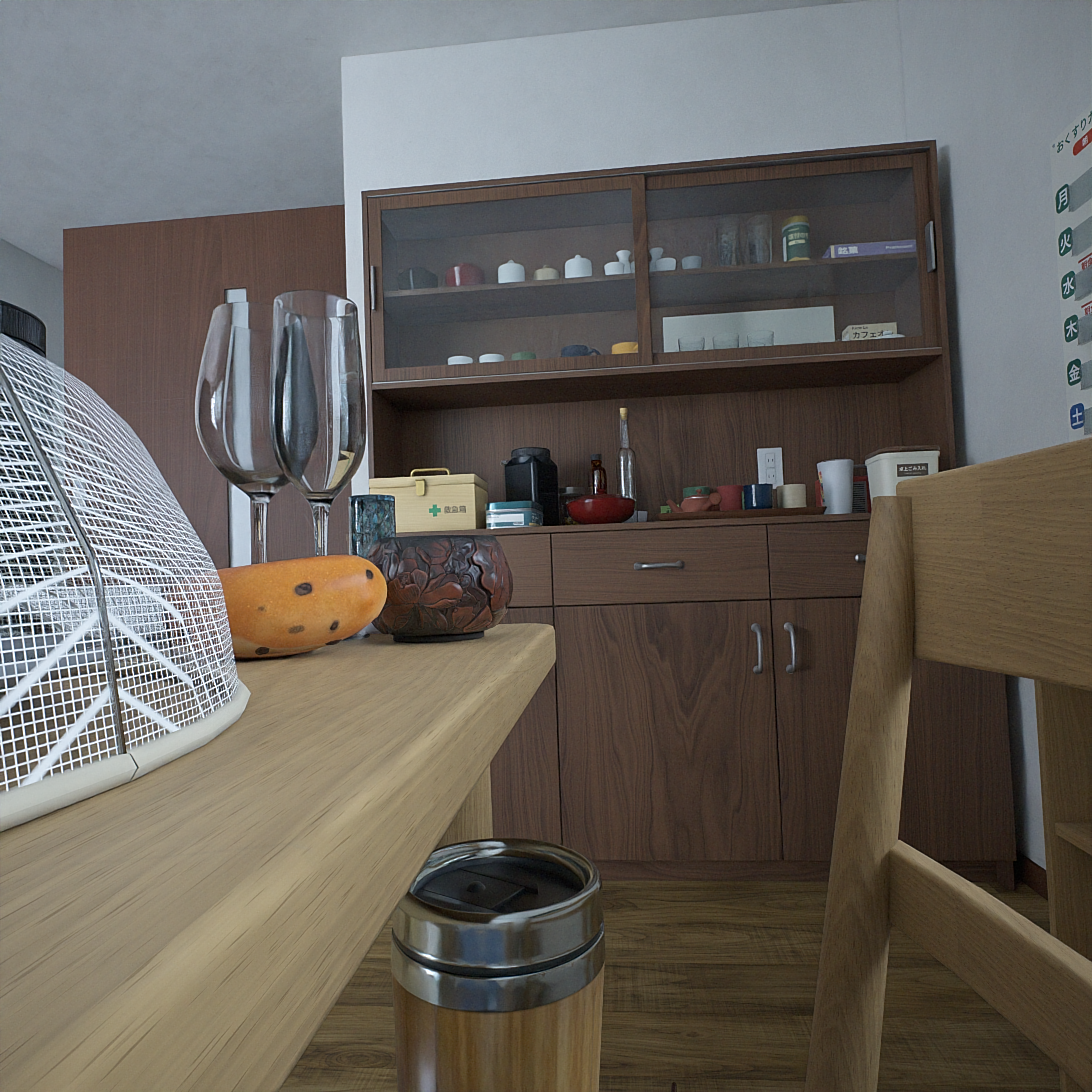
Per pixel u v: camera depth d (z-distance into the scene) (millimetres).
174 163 2790
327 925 102
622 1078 1033
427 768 158
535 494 1888
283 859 95
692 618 1644
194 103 2448
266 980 84
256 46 2198
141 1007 64
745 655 1629
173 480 2407
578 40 2184
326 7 2059
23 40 2141
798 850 1601
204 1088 71
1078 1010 246
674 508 1837
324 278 2383
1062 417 1417
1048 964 260
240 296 2423
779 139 2114
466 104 2211
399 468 2138
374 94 2242
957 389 1835
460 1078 243
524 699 327
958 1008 1166
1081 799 971
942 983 1237
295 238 2398
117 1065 60
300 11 2070
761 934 1423
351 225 2232
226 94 2408
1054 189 1411
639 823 1637
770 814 1610
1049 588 283
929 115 1928
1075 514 268
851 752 375
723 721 1628
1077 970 251
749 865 1668
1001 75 1581
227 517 2381
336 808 115
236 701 189
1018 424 1569
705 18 2149
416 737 164
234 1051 77
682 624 1645
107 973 67
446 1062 244
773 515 1678
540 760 1665
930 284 1802
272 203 3109
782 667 1620
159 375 2426
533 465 1891
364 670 288
